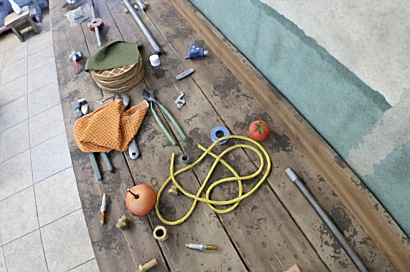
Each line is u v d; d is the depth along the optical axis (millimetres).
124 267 473
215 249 482
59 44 942
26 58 2261
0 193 1422
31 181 1474
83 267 1176
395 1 269
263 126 613
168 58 848
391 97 341
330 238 489
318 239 490
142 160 618
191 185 574
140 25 950
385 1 282
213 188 568
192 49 825
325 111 502
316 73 476
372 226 462
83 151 619
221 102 720
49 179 1482
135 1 1108
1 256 1174
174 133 664
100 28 963
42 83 2020
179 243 500
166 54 861
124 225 508
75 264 1184
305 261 466
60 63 867
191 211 533
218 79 777
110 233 514
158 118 679
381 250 459
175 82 777
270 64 615
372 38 328
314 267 458
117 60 740
